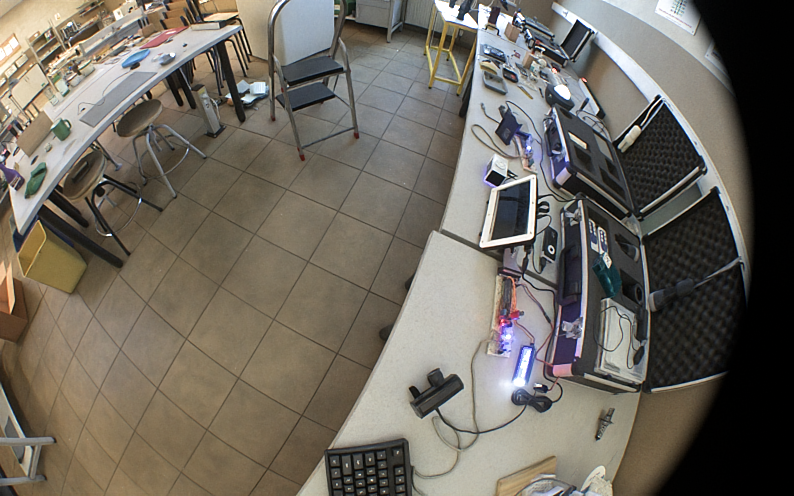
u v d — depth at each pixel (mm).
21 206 607
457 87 2078
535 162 623
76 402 809
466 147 641
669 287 228
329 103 1897
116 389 904
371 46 2488
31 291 1127
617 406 245
